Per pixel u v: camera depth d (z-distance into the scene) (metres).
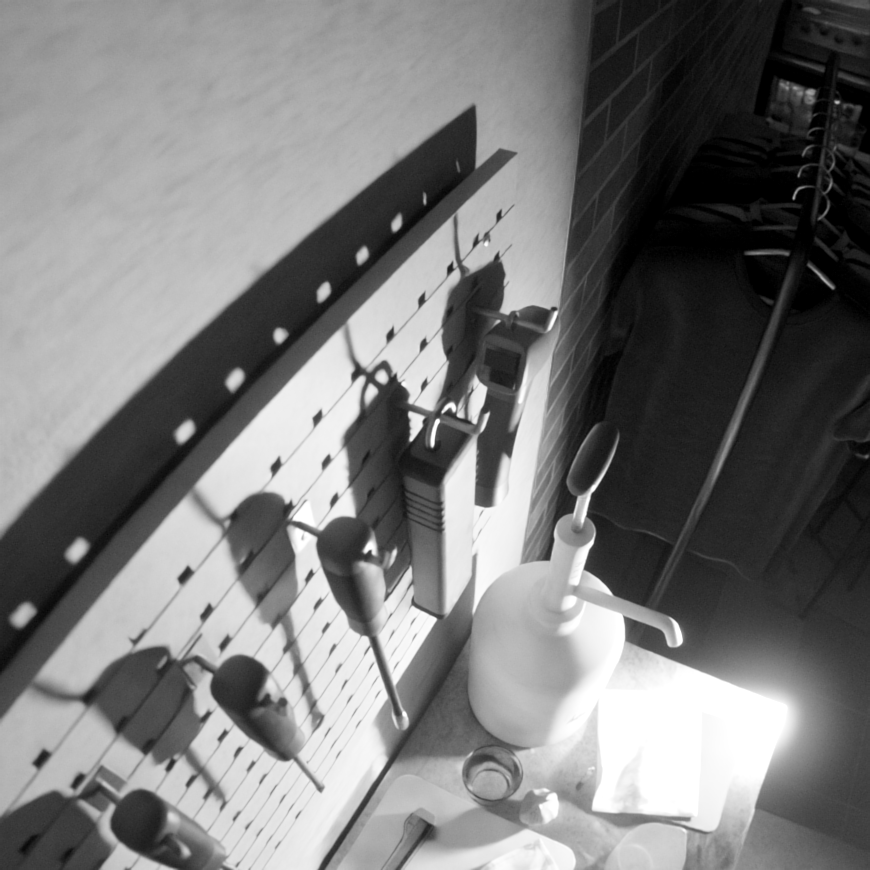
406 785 0.986
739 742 1.012
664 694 1.071
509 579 0.938
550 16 0.543
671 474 1.322
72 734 0.277
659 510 1.409
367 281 0.405
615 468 1.392
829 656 1.991
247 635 0.406
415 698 1.022
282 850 0.617
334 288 0.419
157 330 0.297
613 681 1.097
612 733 1.028
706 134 1.743
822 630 2.053
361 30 0.336
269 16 0.274
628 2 0.722
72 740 0.278
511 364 0.537
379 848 0.919
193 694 0.369
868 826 1.630
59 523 0.278
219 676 0.338
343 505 0.465
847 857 1.581
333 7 0.308
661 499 1.383
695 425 1.208
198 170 0.280
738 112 2.459
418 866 0.902
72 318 0.249
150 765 0.348
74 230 0.233
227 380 0.358
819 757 1.777
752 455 1.175
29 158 0.202
